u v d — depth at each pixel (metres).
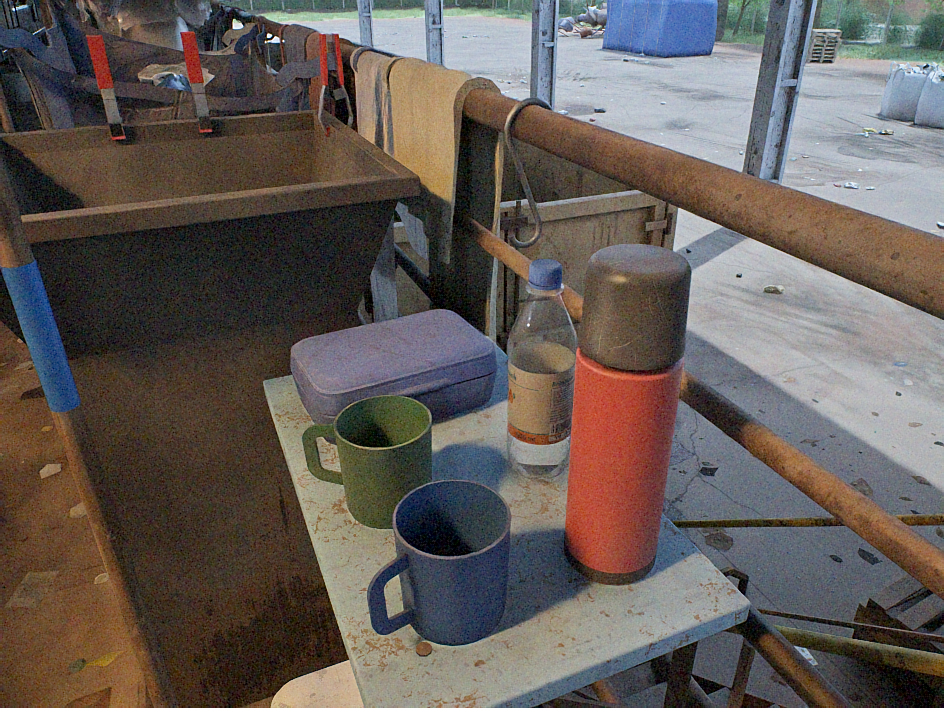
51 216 0.753
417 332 0.809
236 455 1.048
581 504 0.549
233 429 1.027
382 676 0.500
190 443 1.010
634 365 0.474
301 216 0.878
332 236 0.917
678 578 0.578
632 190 4.980
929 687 3.638
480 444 0.744
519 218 4.573
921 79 17.406
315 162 1.295
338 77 1.173
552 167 6.480
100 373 0.918
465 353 0.768
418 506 0.546
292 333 0.998
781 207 0.478
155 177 1.235
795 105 9.872
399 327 0.821
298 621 1.237
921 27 31.292
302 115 1.303
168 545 1.069
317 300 0.982
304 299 0.972
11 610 1.476
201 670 1.200
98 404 0.935
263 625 1.210
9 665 1.359
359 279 0.984
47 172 1.176
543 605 0.555
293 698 0.911
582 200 4.776
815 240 0.452
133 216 0.781
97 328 0.879
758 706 2.942
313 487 0.685
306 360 0.756
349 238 0.929
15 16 6.700
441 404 0.765
